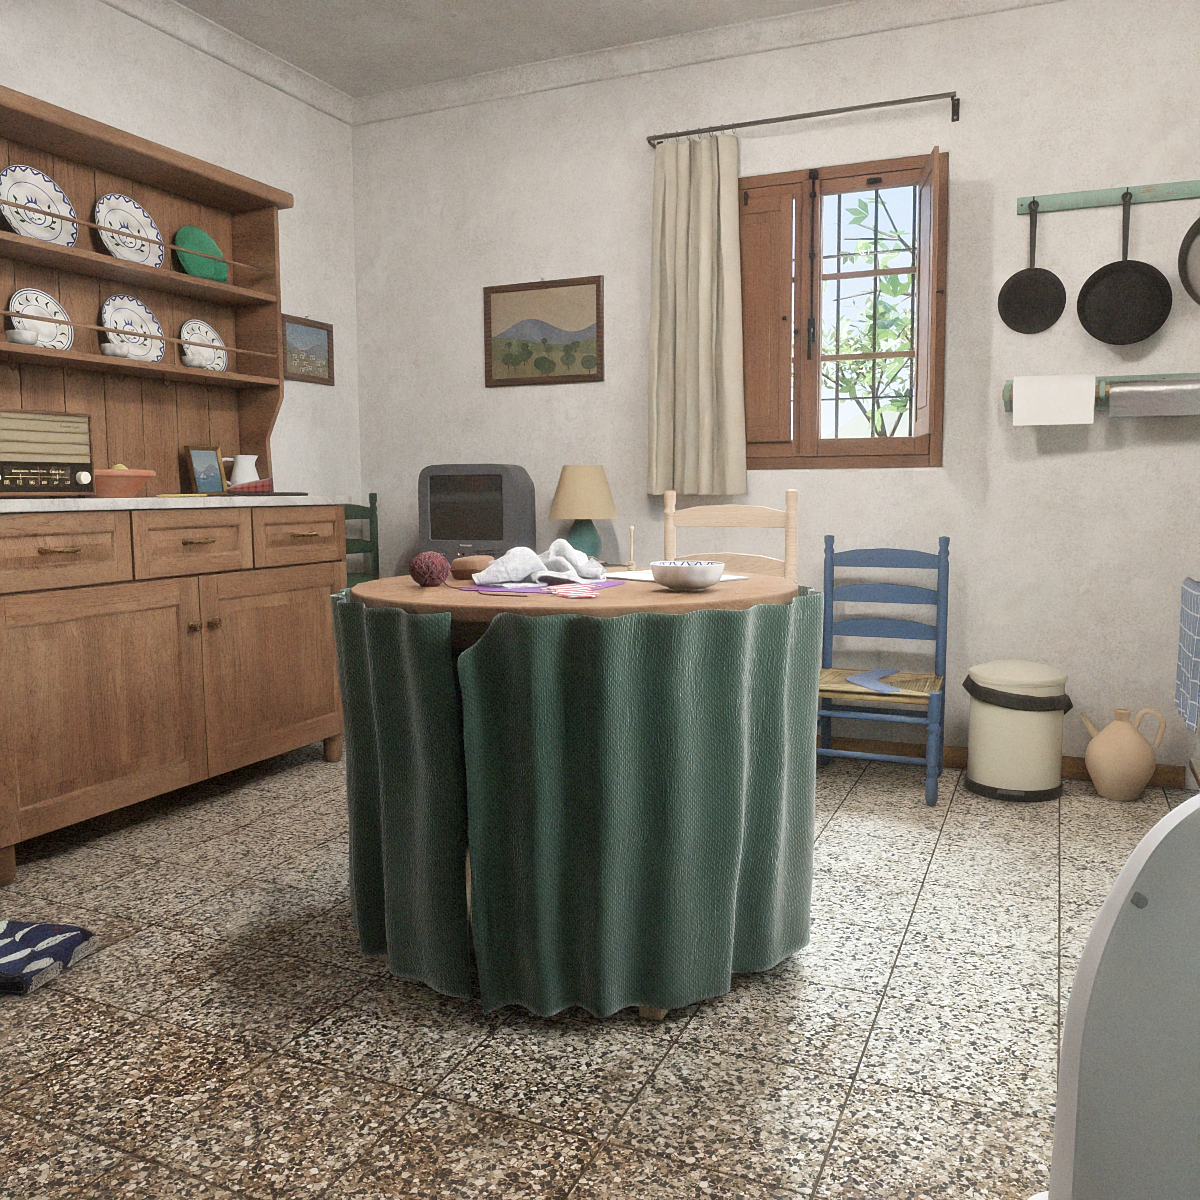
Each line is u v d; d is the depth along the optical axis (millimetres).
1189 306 3117
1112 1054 798
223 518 3092
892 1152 1475
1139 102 3113
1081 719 3362
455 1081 1668
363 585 2148
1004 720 3145
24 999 1937
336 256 4205
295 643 3411
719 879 1826
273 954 2134
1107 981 787
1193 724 2480
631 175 3792
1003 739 3151
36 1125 1543
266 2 3328
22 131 2788
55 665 2583
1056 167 3225
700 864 1812
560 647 1721
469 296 4112
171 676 2933
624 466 3918
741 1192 1394
